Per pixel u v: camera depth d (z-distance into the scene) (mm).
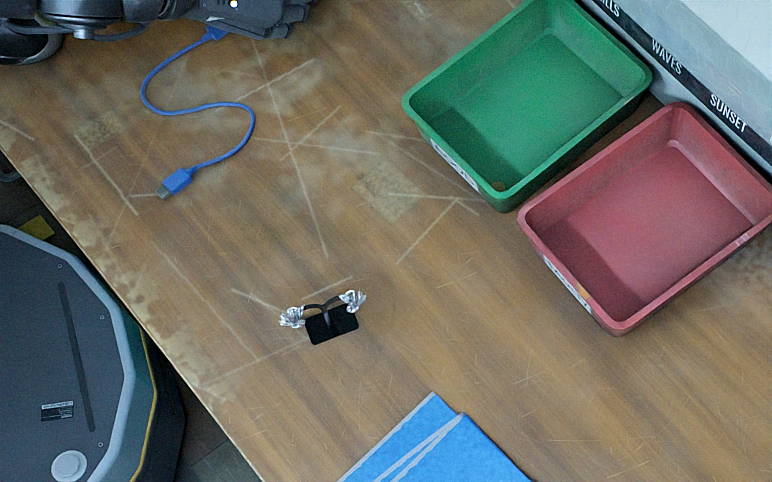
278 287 990
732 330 953
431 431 927
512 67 1068
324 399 945
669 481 902
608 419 926
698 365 942
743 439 914
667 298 913
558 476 908
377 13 1104
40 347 1557
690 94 993
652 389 935
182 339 974
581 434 922
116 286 997
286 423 938
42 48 1082
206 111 1067
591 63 1062
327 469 920
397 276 989
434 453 917
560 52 1072
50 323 1571
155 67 1089
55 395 1528
